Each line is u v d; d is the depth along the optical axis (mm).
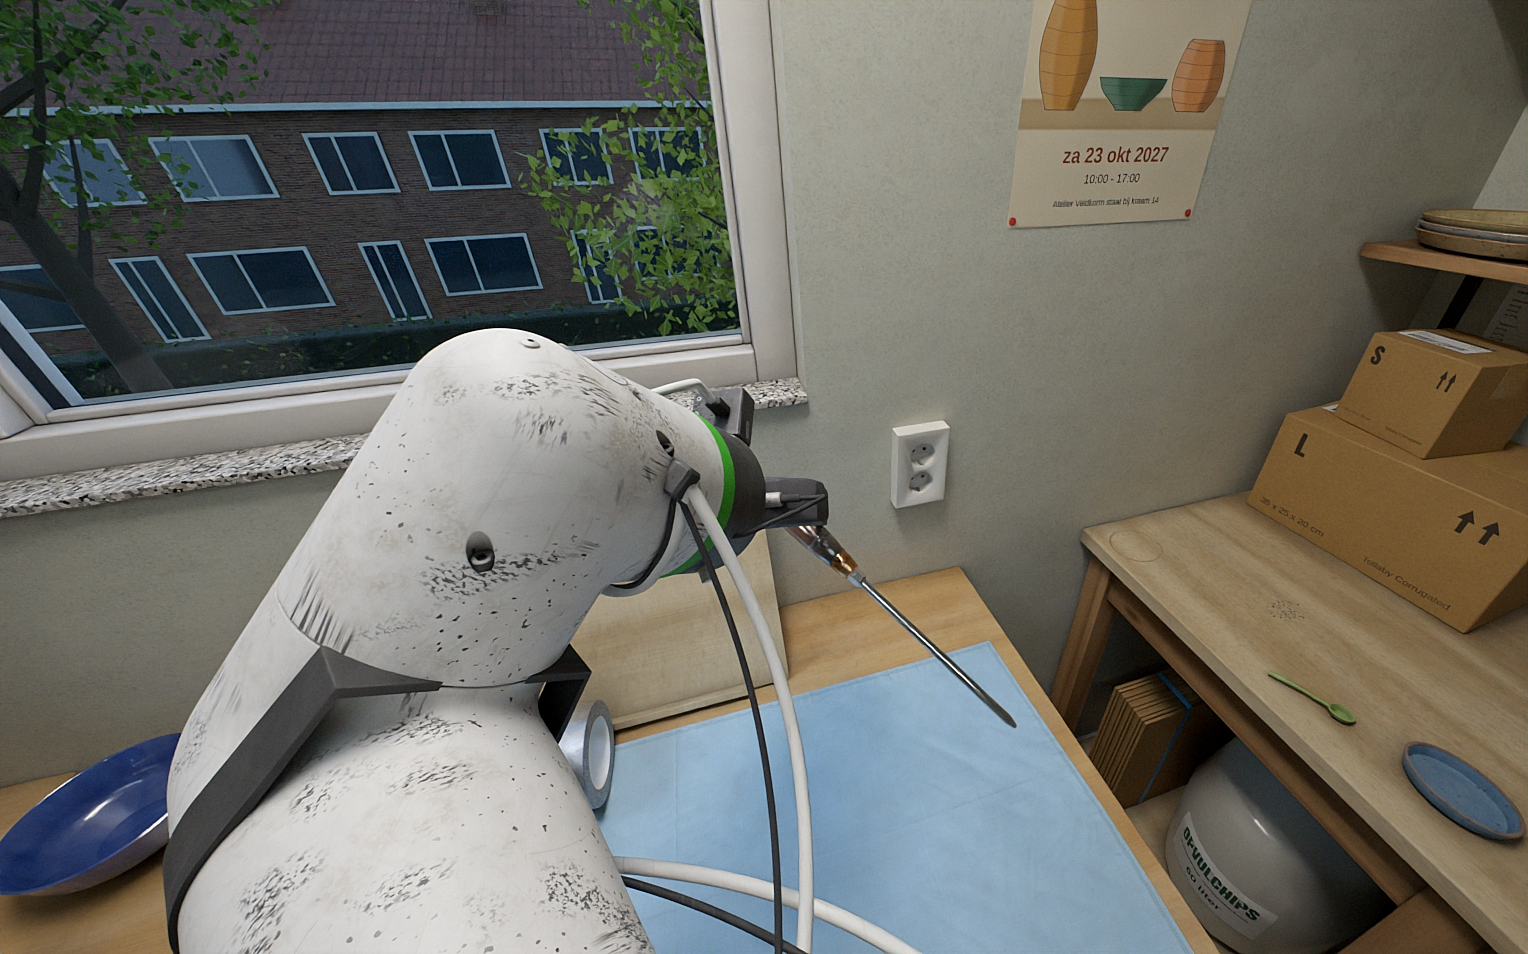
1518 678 714
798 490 394
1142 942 499
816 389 694
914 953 208
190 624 603
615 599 677
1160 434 941
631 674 690
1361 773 610
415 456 171
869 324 671
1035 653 1184
